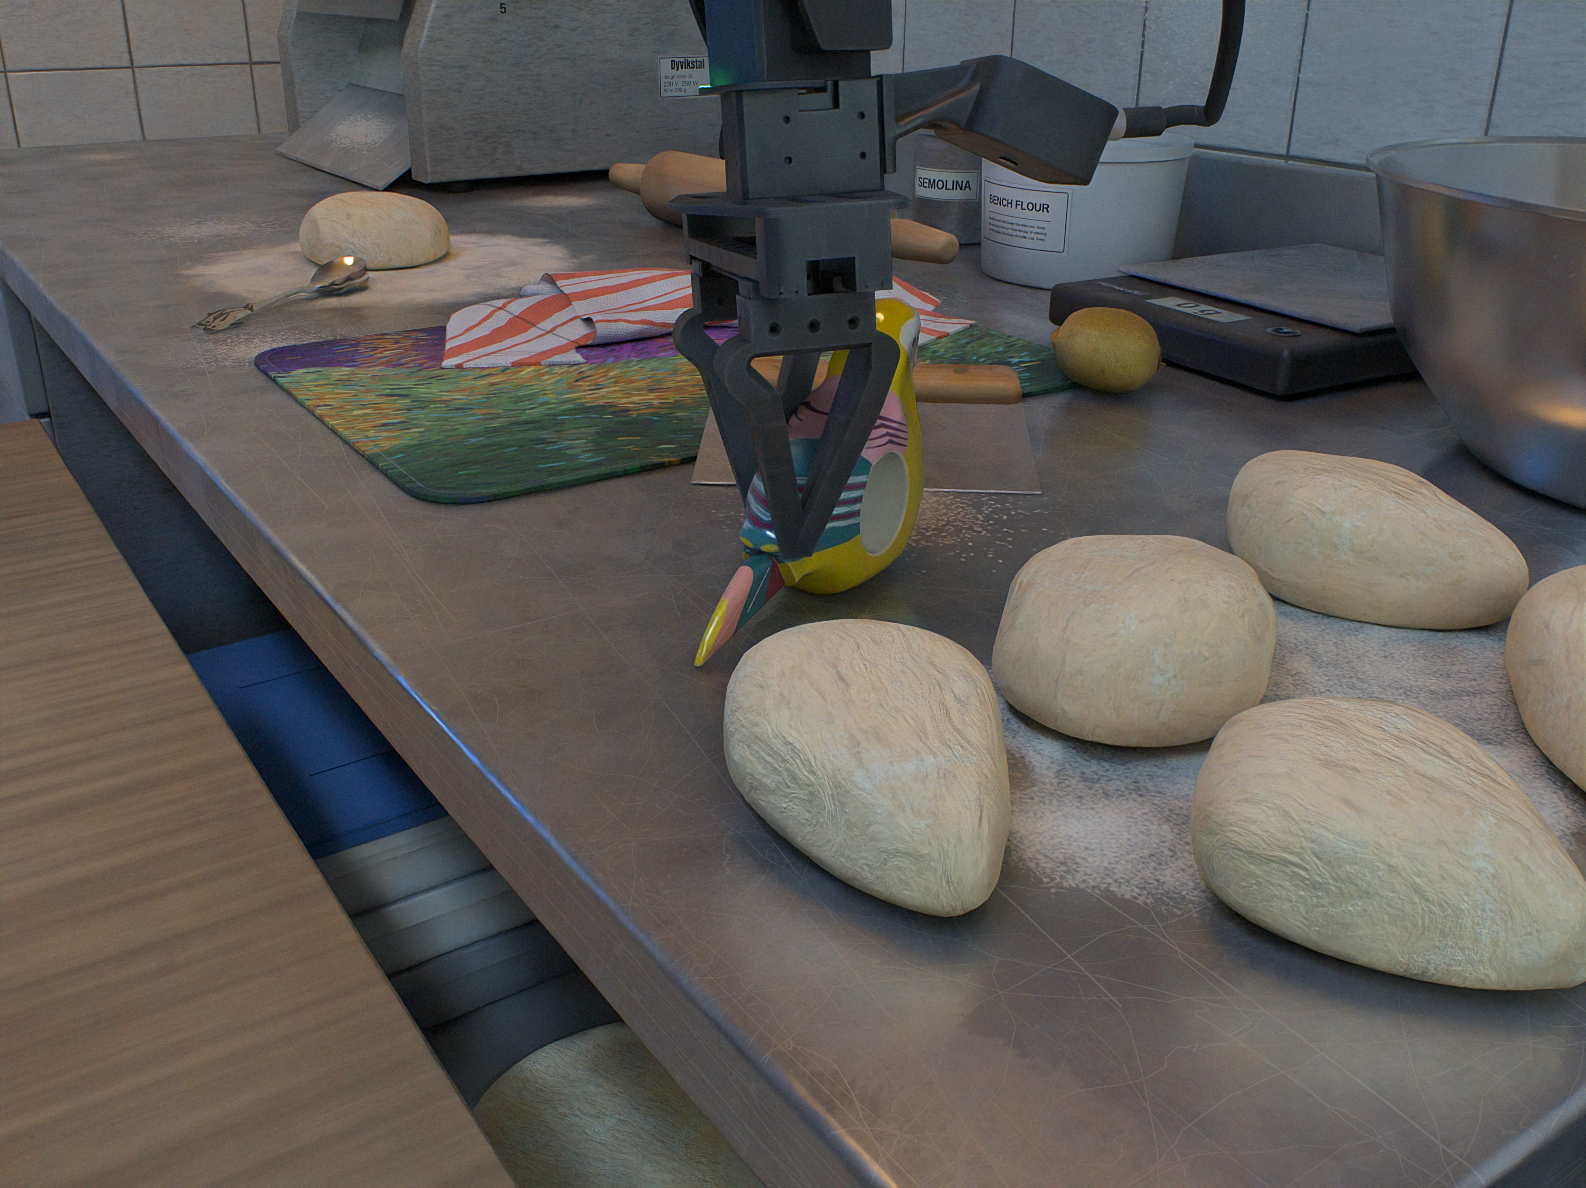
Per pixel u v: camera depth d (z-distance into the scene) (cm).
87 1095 41.7
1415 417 71.6
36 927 49.0
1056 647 39.3
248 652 145.6
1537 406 55.8
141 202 131.2
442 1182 39.0
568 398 71.9
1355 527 47.0
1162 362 81.0
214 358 79.7
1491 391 57.6
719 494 60.0
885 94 44.0
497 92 135.7
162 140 177.1
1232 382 77.2
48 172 149.7
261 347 81.8
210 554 149.8
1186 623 38.5
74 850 53.3
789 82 42.7
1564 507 59.7
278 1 188.1
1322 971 31.7
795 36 42.9
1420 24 92.2
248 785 57.7
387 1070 42.9
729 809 37.6
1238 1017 30.3
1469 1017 30.4
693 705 42.9
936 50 130.8
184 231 117.2
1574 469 57.2
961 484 60.8
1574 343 52.9
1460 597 47.0
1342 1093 28.3
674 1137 116.7
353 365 77.4
